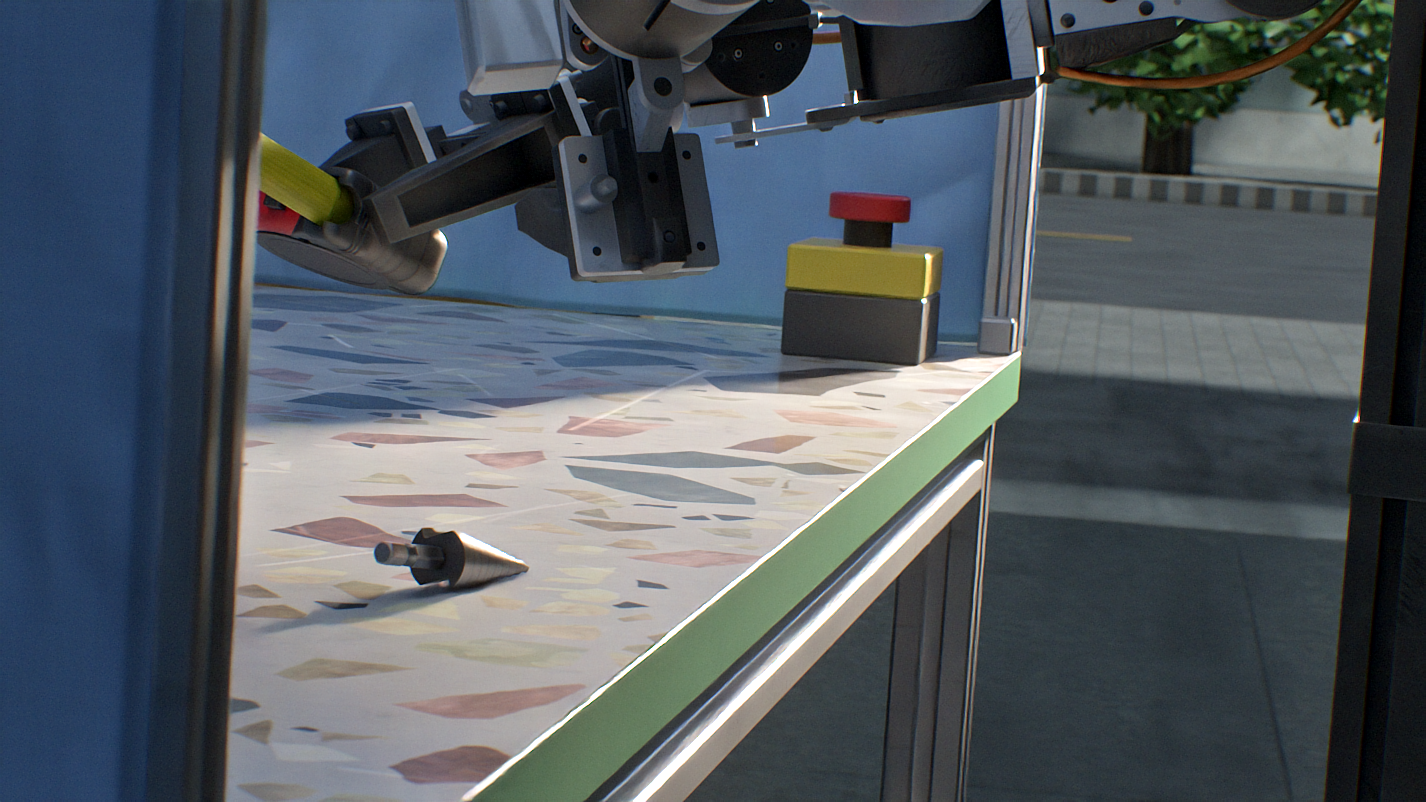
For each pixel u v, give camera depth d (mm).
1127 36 1349
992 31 1379
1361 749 1230
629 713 897
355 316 1763
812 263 1708
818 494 1227
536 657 891
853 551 1275
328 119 1896
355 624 919
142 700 534
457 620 935
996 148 1800
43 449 540
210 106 544
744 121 1405
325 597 956
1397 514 1221
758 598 1078
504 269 1891
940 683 1801
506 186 1287
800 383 1589
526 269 1881
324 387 1448
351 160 1376
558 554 1057
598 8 1039
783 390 1555
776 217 1863
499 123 1294
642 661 908
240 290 560
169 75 524
